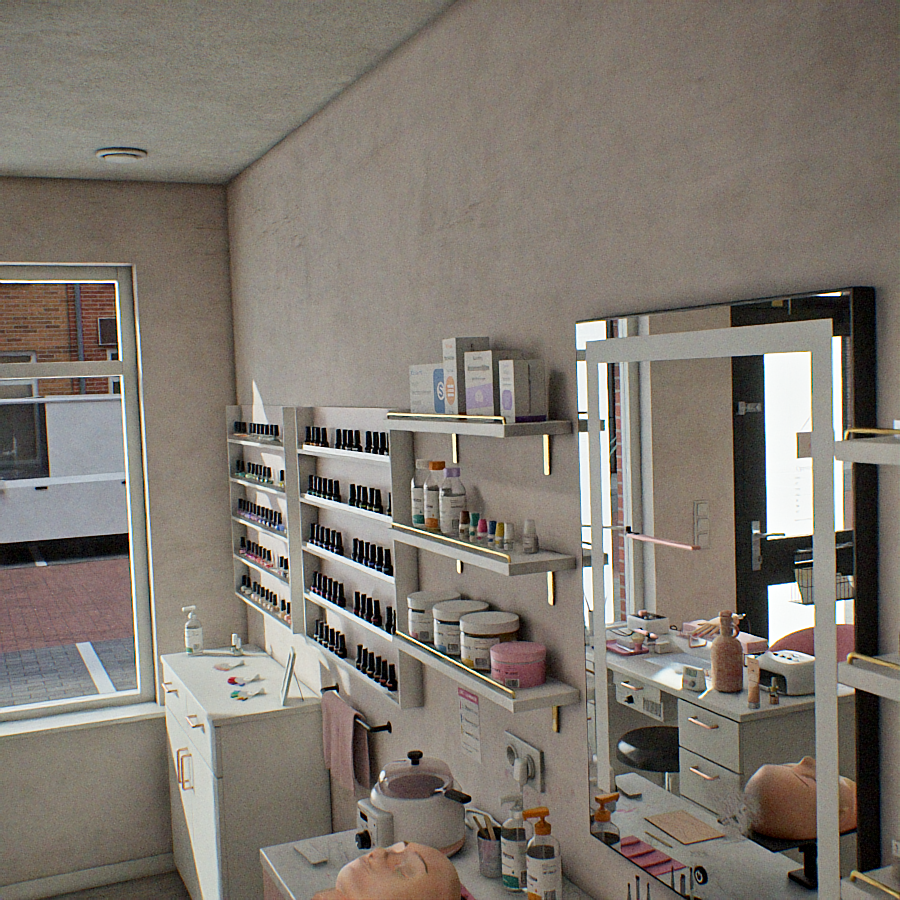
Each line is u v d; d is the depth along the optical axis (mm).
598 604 1864
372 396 2915
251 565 4001
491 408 2053
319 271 3265
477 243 2285
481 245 2268
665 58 1661
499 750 2335
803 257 1419
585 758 2006
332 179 3106
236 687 3656
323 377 3291
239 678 3768
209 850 3508
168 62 2657
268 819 3397
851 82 1327
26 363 4103
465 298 2354
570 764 2058
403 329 2687
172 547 4252
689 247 1635
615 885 1937
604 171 1832
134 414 4265
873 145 1301
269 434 3748
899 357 1285
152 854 4275
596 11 1825
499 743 2333
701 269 1612
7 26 2356
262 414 3953
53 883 4123
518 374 1961
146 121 3229
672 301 1681
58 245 4038
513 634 2213
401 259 2671
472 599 2414
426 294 2545
